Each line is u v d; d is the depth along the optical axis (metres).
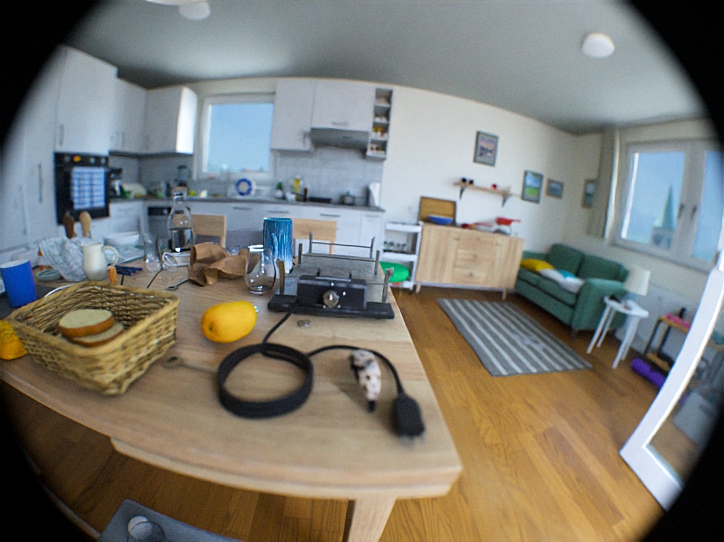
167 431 0.212
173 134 2.328
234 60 2.045
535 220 3.159
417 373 0.374
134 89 1.926
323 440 0.245
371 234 2.553
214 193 2.889
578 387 1.407
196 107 2.533
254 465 0.205
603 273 2.173
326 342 0.435
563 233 3.195
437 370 1.597
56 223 1.288
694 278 1.326
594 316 1.934
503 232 2.976
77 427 0.703
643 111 1.502
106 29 1.038
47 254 0.480
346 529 0.355
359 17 1.428
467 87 2.352
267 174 2.898
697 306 1.237
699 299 1.264
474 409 1.259
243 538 0.562
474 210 3.098
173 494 0.631
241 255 0.670
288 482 0.217
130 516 0.262
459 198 3.045
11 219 0.839
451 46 1.654
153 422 0.216
